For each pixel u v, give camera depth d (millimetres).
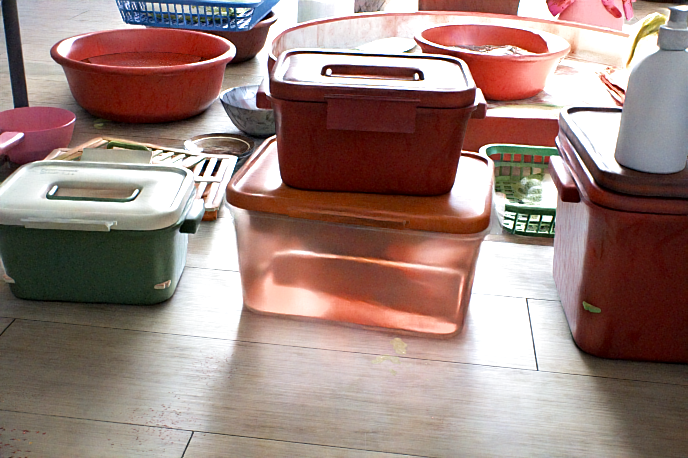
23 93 1640
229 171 1473
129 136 1740
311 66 1056
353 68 1070
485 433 907
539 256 1306
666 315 1008
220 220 1379
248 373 990
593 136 1058
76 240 1068
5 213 1044
